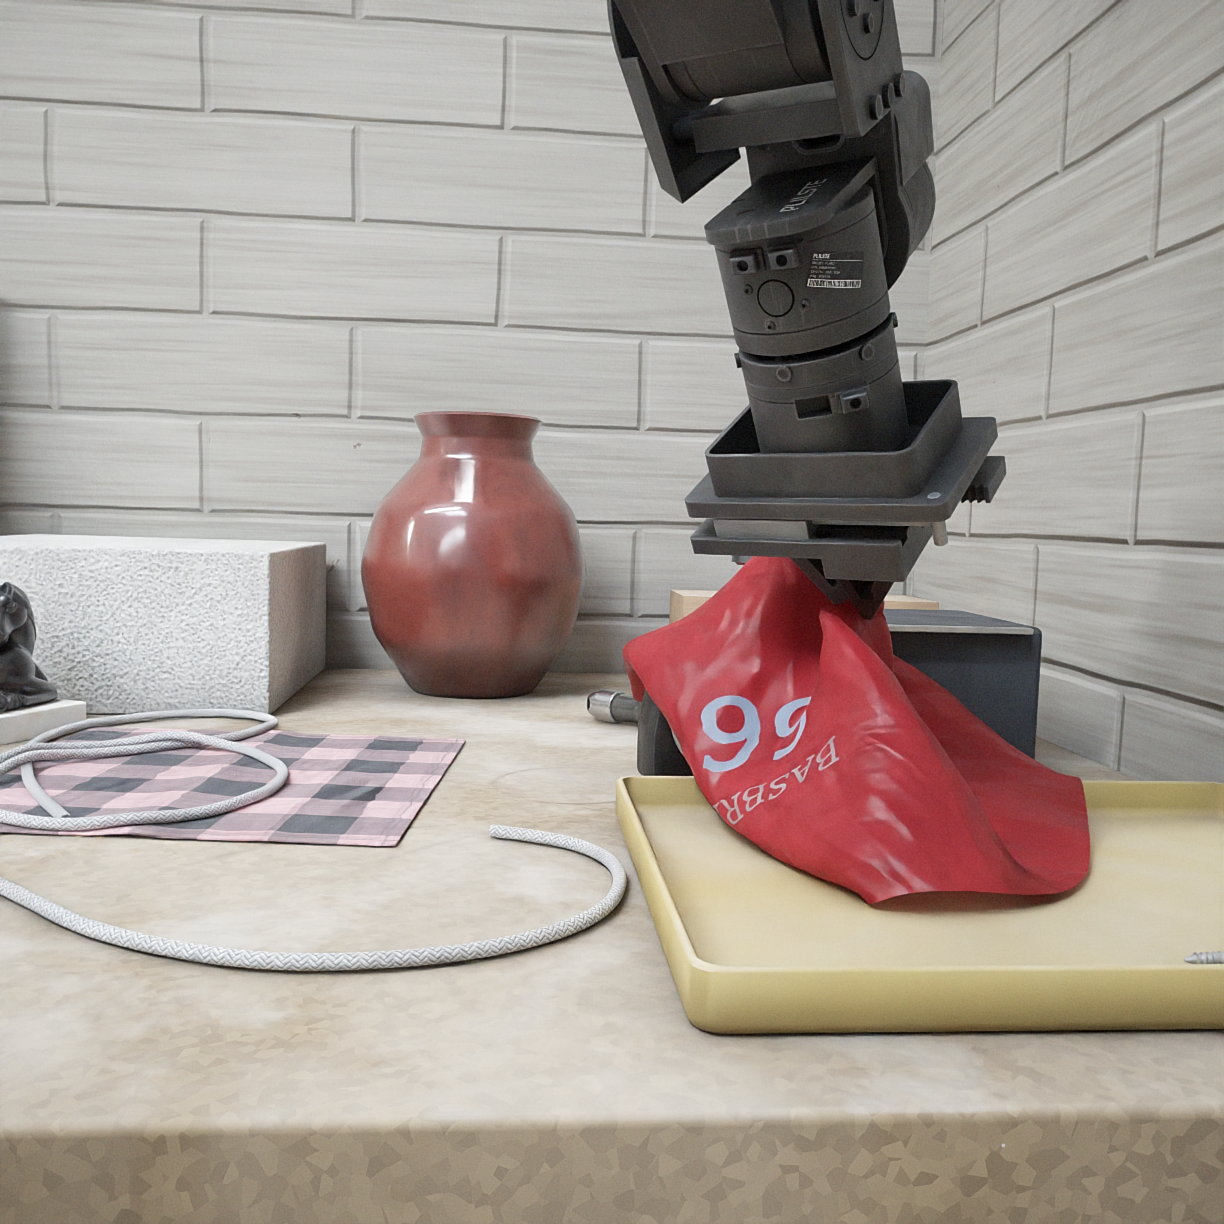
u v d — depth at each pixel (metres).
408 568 0.751
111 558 0.680
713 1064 0.273
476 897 0.385
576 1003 0.305
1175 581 0.582
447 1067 0.268
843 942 0.346
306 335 0.899
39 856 0.415
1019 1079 0.270
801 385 0.414
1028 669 0.613
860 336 0.433
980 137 0.840
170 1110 0.245
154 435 0.895
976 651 0.610
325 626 0.905
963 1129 0.255
